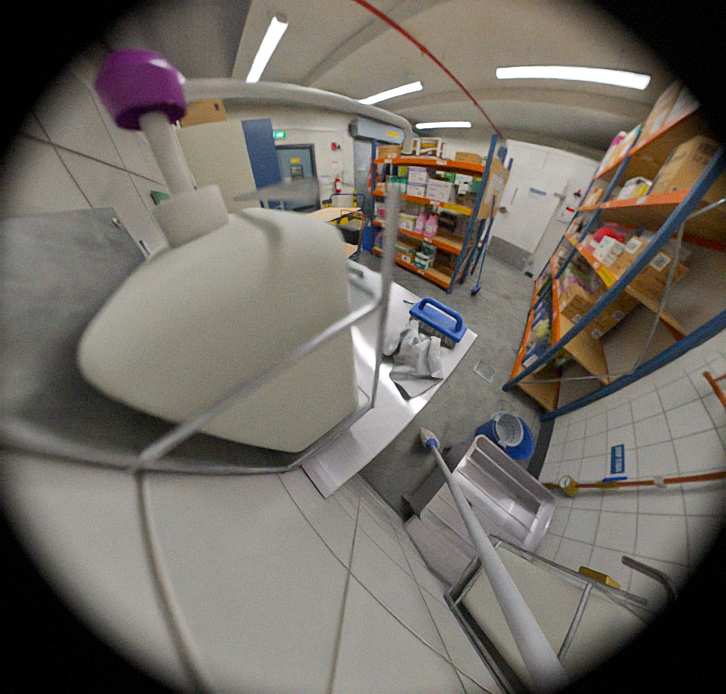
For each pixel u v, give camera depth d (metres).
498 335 1.648
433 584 0.147
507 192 2.131
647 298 0.309
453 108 1.956
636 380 0.368
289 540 0.077
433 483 0.633
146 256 0.099
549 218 1.830
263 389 0.081
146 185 0.112
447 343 0.449
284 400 0.100
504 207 2.329
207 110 0.409
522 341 1.482
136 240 0.085
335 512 0.182
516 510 0.523
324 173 3.210
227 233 0.058
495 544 0.166
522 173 1.736
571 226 1.486
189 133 0.423
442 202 1.458
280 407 0.101
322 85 1.283
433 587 0.137
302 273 0.061
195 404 0.053
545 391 1.046
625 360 0.484
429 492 0.578
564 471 0.513
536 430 0.965
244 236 0.050
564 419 0.778
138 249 0.084
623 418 0.357
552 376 1.130
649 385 0.288
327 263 0.066
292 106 1.754
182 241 0.060
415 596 0.094
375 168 1.810
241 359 0.061
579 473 0.422
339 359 0.118
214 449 0.086
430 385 0.359
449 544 0.375
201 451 0.073
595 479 0.326
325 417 0.168
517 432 0.786
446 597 0.115
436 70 0.991
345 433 0.309
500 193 1.380
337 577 0.070
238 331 0.054
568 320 0.894
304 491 0.166
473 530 0.138
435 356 0.338
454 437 1.028
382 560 0.139
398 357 0.393
